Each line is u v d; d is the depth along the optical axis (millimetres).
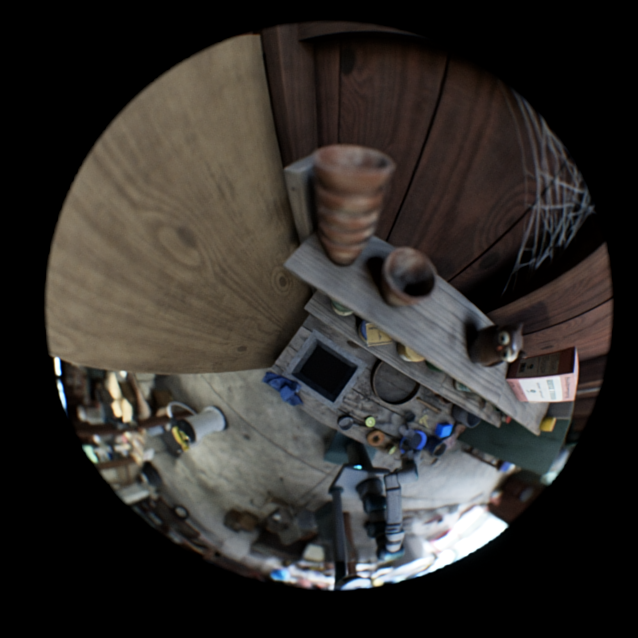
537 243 118
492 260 248
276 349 1046
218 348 470
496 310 248
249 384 1579
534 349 247
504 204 139
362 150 147
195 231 218
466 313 285
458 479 931
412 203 298
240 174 221
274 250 483
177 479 788
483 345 211
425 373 520
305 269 317
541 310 177
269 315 702
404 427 691
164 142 58
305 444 1362
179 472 890
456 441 1226
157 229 143
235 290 422
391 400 785
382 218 391
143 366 191
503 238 189
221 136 128
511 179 91
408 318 285
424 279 248
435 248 358
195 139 97
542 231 93
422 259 237
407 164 221
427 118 109
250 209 306
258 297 551
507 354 150
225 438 1319
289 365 856
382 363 857
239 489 1012
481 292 335
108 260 73
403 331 277
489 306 278
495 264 247
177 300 251
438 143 143
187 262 237
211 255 286
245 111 114
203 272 289
